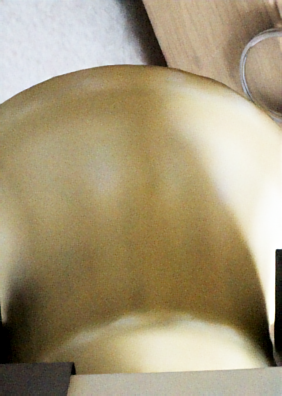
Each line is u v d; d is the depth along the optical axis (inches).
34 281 6.22
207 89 6.88
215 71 11.17
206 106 6.82
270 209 7.03
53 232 6.34
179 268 5.96
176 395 2.82
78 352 5.59
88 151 6.57
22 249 6.45
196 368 5.62
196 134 6.75
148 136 6.63
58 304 5.91
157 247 6.06
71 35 11.12
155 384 2.90
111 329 5.57
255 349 5.83
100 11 11.58
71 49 11.10
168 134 6.67
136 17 12.16
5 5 10.28
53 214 6.42
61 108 6.69
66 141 6.63
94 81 6.73
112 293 5.77
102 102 6.68
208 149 6.75
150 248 6.05
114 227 6.19
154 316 5.59
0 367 2.98
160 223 6.23
